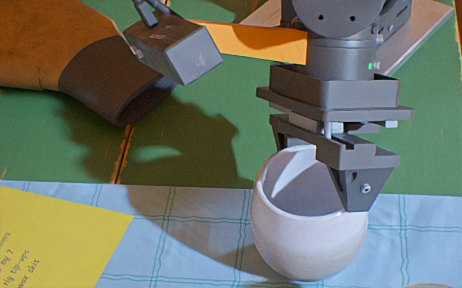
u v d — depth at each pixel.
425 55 0.874
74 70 0.829
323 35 0.554
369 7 0.547
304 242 0.623
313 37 0.613
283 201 0.700
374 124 0.649
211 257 0.698
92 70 0.824
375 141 0.787
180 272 0.688
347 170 0.578
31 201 0.749
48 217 0.735
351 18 0.557
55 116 0.831
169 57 0.537
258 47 0.606
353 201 0.605
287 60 0.615
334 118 0.587
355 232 0.635
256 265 0.690
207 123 0.814
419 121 0.804
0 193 0.757
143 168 0.775
